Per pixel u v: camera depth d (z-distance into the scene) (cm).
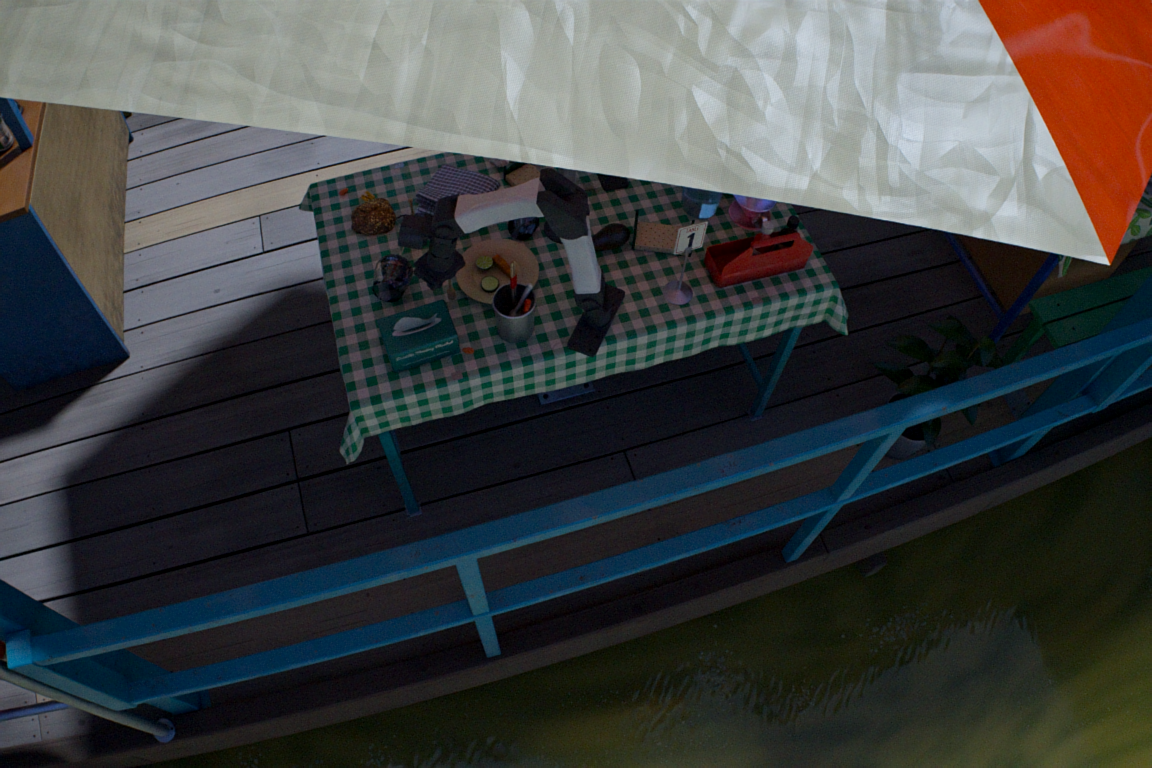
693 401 273.8
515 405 269.0
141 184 308.7
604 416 269.1
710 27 55.9
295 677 221.0
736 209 217.9
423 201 206.1
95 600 225.5
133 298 280.8
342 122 55.8
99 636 130.3
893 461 266.9
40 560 229.5
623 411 270.4
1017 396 282.1
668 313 200.1
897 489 261.9
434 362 189.5
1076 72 57.8
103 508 240.5
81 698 159.0
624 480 258.4
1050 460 264.9
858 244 312.4
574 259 174.5
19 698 206.6
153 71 56.8
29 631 128.7
